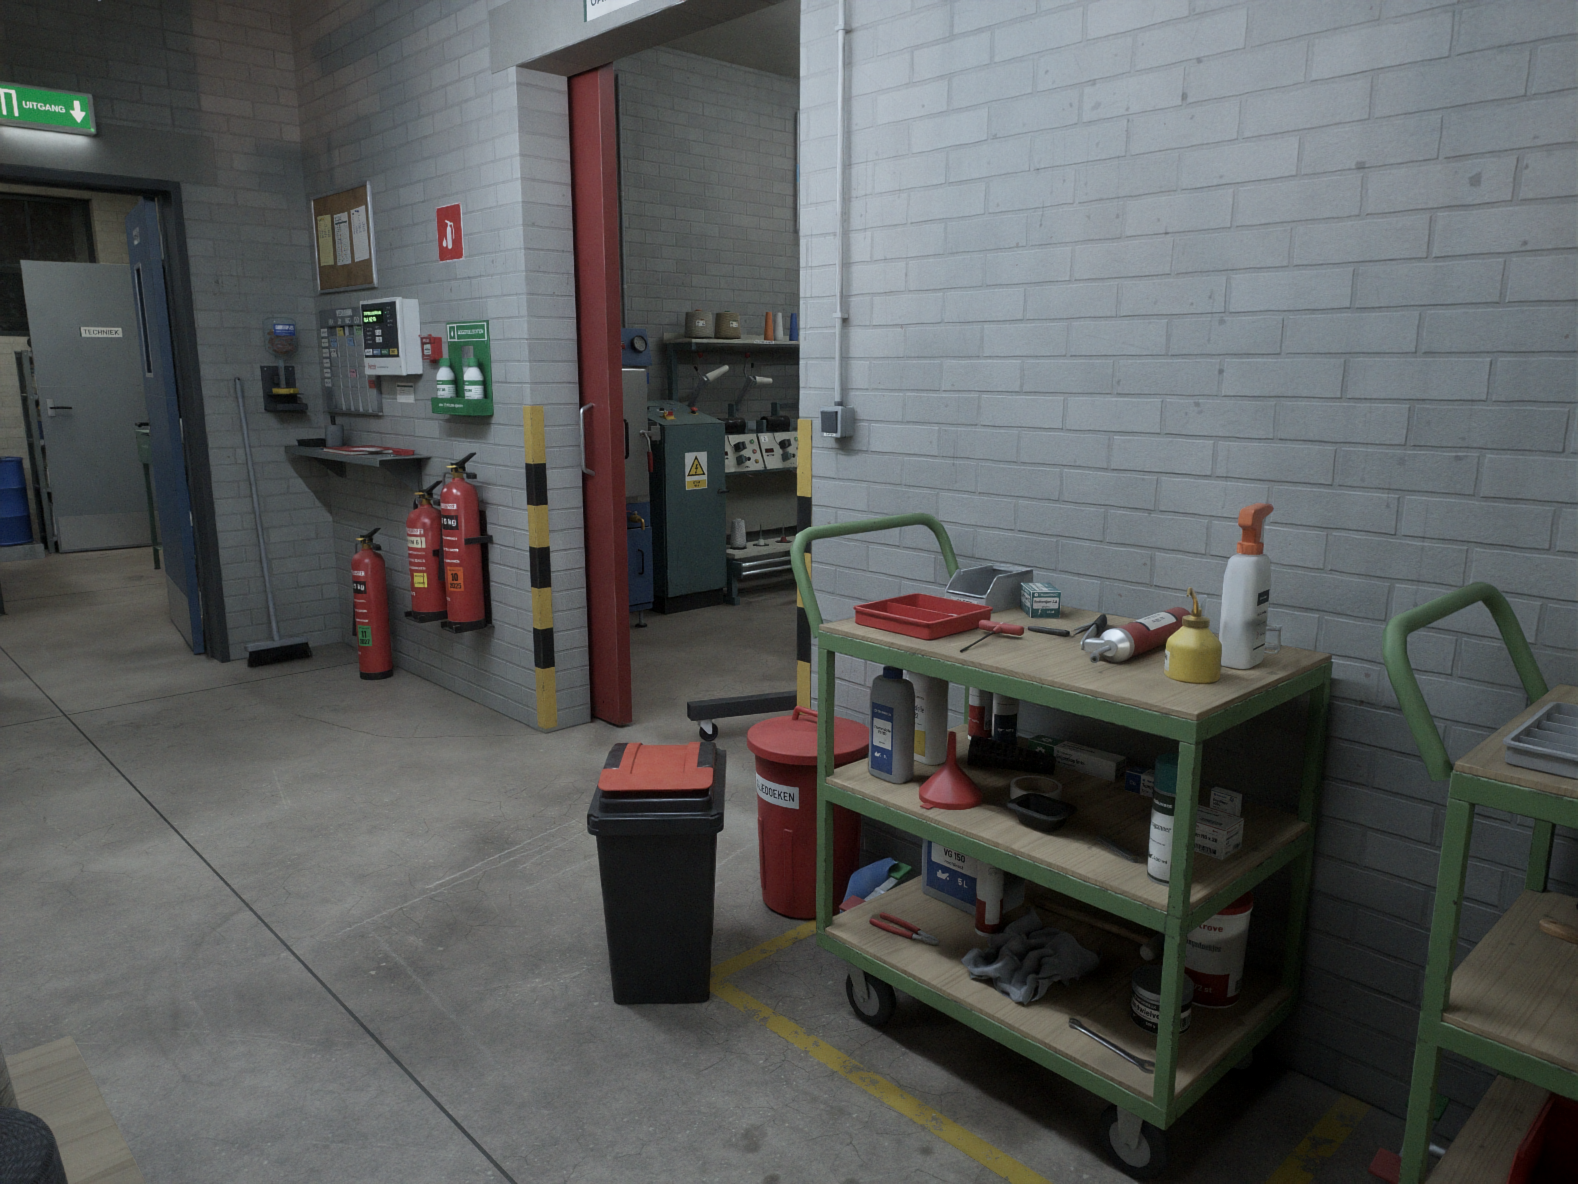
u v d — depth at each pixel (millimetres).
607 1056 2169
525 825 3262
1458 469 1776
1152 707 1644
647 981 2330
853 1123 1977
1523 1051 1333
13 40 4210
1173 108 2035
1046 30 2200
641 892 2269
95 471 8044
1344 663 1949
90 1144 912
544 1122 1979
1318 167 1867
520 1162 1880
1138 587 2222
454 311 4137
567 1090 2067
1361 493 1889
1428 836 1886
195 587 5131
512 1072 2120
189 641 5268
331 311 4922
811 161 2711
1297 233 1906
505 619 4179
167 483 5262
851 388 2719
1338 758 1979
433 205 4142
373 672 4765
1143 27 2055
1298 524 1973
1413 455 1822
